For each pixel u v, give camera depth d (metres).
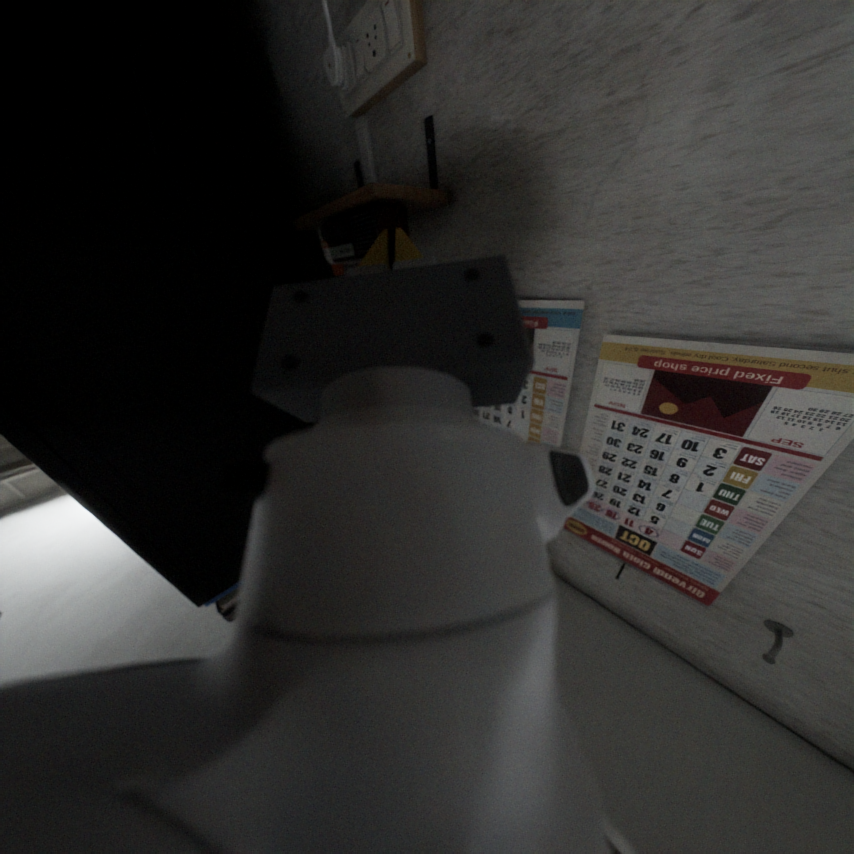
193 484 0.599
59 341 0.421
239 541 0.708
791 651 0.403
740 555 0.383
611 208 0.329
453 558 0.057
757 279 0.276
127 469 0.520
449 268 0.117
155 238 0.451
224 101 0.453
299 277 0.606
